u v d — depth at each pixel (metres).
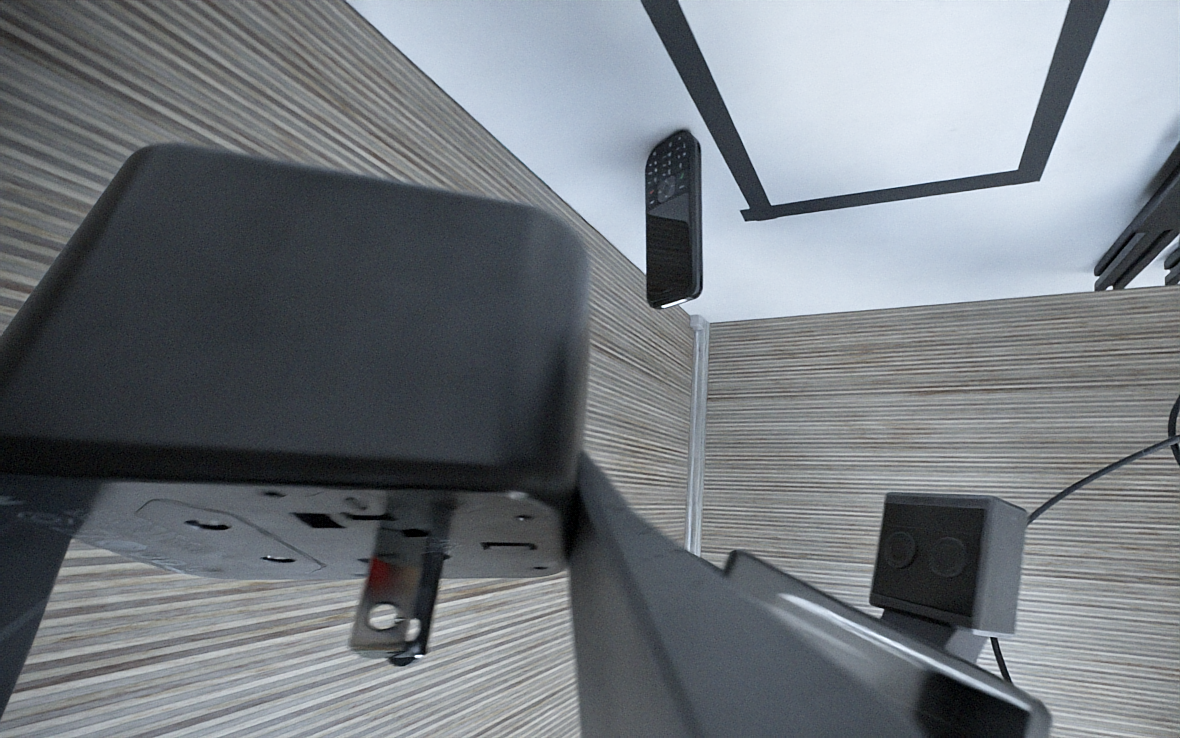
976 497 0.157
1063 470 0.646
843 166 0.430
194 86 0.237
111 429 0.053
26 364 0.054
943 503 0.165
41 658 0.196
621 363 0.600
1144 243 0.479
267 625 0.266
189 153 0.070
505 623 0.427
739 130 0.393
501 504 0.066
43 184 0.196
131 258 0.061
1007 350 0.679
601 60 0.334
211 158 0.070
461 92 0.366
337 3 0.296
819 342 0.761
